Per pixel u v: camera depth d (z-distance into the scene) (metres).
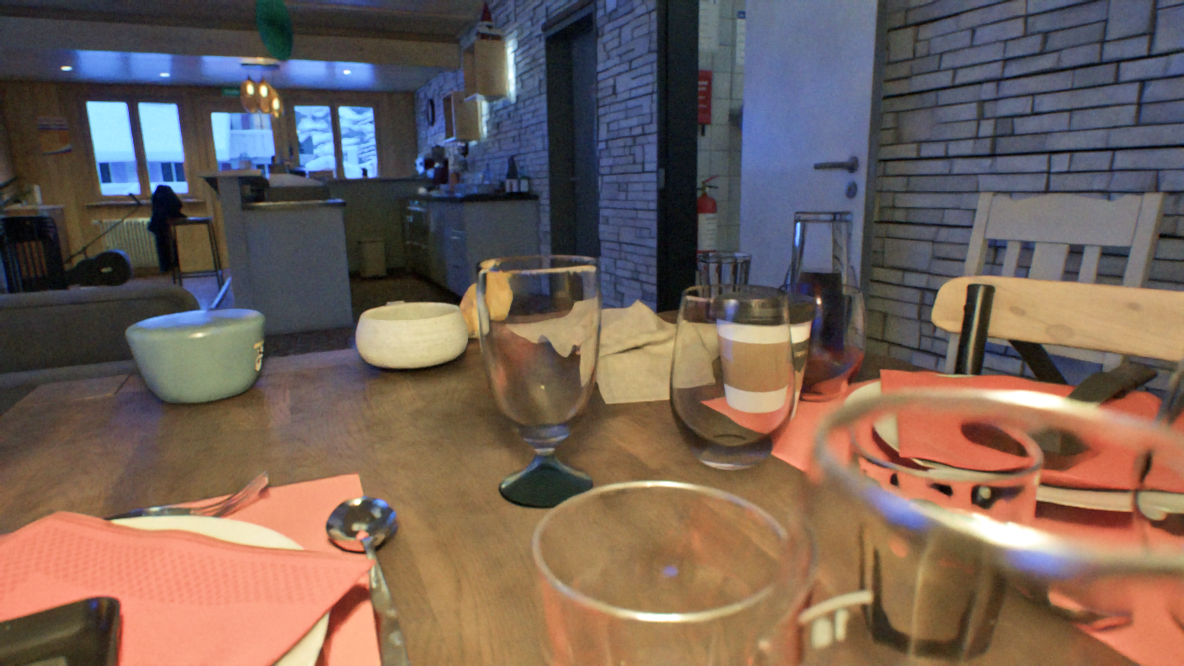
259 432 0.562
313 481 0.464
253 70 7.332
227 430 0.568
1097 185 1.690
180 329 0.613
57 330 1.525
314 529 0.397
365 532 0.393
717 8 3.924
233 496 0.430
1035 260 1.539
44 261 7.294
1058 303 0.654
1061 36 1.737
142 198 8.444
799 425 0.550
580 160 5.058
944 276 2.122
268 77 7.972
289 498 0.439
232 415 0.607
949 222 2.076
